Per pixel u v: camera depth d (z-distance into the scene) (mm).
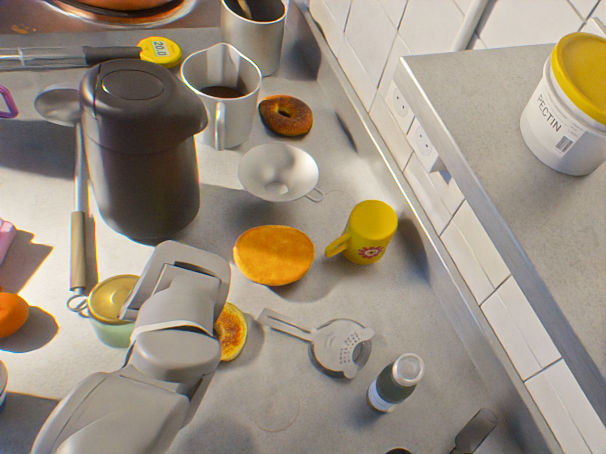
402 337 910
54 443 339
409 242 1008
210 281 570
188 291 528
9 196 754
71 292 726
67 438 341
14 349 665
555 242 405
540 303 385
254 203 919
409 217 981
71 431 343
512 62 510
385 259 978
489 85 474
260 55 1024
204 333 474
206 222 863
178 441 691
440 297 973
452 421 871
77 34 939
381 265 967
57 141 825
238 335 772
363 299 915
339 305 890
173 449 684
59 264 737
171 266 555
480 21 721
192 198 793
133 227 762
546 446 837
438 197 927
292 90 1092
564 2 603
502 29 692
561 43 413
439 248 943
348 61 1049
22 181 772
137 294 525
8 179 765
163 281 534
